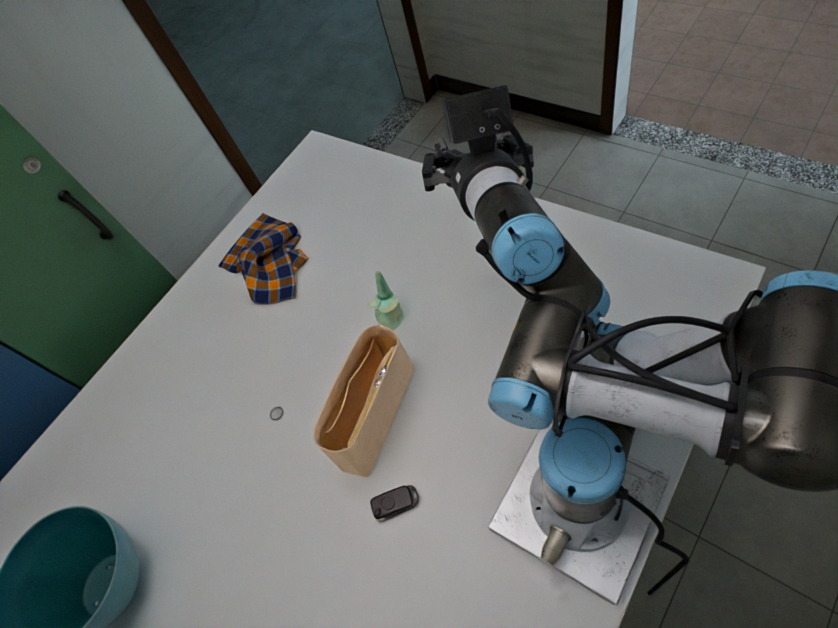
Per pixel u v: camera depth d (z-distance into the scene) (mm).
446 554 795
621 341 642
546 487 644
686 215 1969
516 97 2368
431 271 1057
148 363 1085
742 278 918
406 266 1076
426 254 1081
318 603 797
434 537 810
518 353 532
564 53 2069
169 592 849
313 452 918
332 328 1037
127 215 1618
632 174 2113
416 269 1067
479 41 2254
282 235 1139
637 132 2216
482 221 557
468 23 2215
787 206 1903
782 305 482
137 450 990
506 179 577
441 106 2543
